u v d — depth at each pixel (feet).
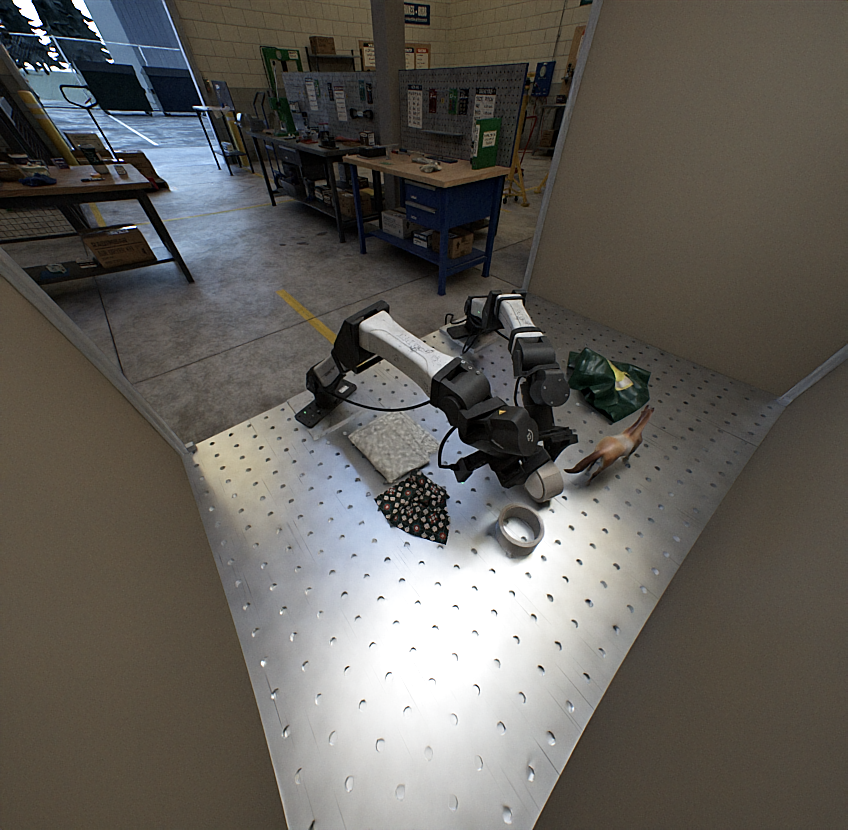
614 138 3.298
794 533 1.317
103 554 1.152
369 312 1.866
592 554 2.160
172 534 1.755
